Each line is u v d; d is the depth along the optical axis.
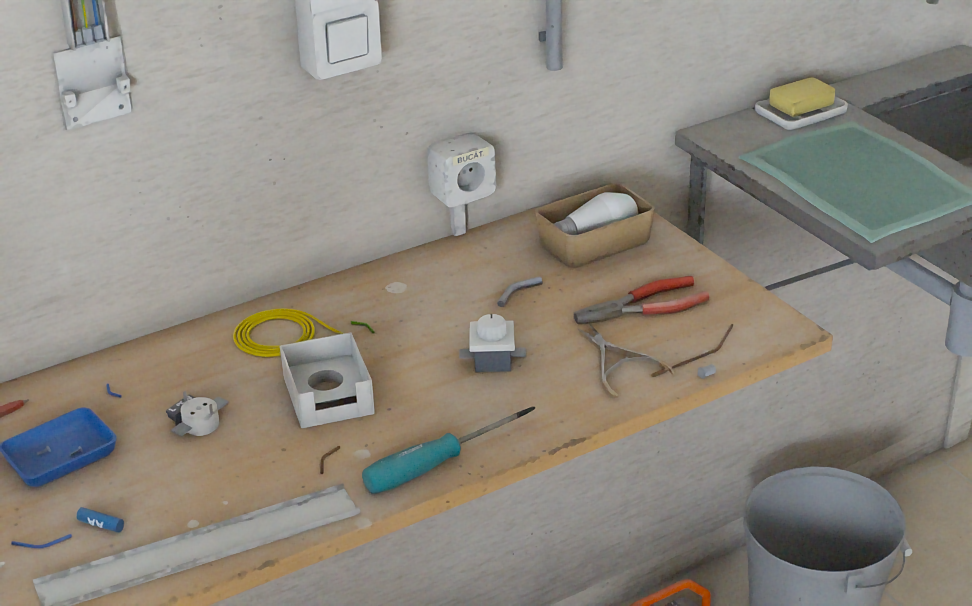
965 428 2.797
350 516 1.477
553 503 2.280
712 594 2.498
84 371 1.697
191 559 1.427
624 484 2.347
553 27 1.836
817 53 2.134
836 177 1.924
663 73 1.997
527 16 1.837
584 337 1.730
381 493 1.507
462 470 1.535
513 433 1.584
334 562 2.094
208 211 1.727
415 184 1.867
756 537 2.393
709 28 2.003
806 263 2.334
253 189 1.746
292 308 1.797
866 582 2.222
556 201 1.998
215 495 1.509
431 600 2.237
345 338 1.671
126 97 1.601
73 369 1.701
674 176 2.095
